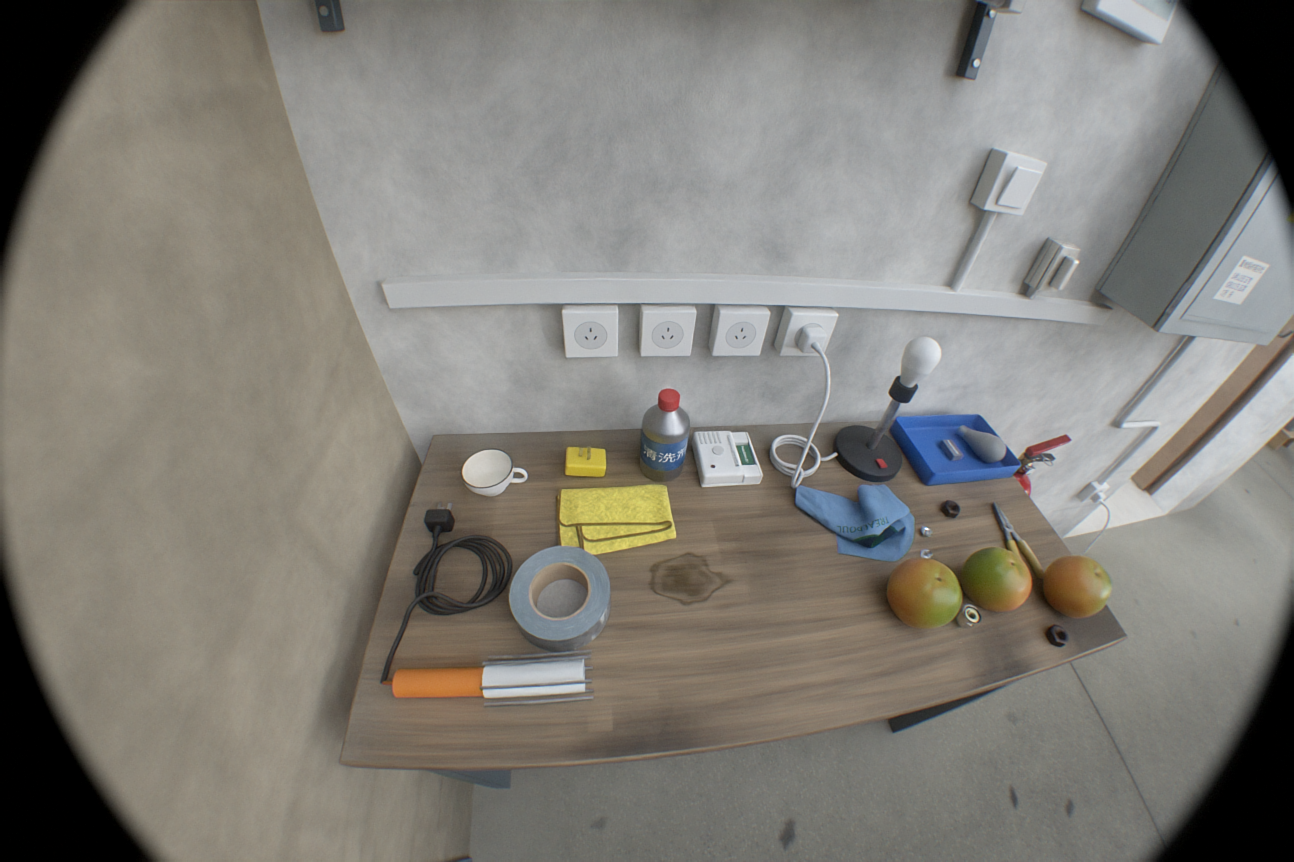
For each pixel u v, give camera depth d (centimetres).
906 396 70.4
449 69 42.4
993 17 40.3
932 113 50.1
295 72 39.3
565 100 46.5
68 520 20.5
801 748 108.4
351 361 60.4
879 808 96.6
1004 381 88.2
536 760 44.3
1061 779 97.4
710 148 52.0
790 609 60.0
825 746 108.8
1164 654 122.7
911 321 74.2
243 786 31.6
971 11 41.3
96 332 23.0
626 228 58.2
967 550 68.2
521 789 97.6
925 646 56.1
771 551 67.0
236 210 36.4
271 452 42.9
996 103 49.1
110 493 23.9
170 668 27.0
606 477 76.0
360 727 44.3
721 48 44.1
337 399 56.6
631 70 45.0
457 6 38.2
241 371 38.6
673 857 88.8
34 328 18.3
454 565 61.5
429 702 47.6
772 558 66.1
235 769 31.2
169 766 24.5
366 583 61.5
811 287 64.8
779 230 60.5
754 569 64.5
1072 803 92.1
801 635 57.2
